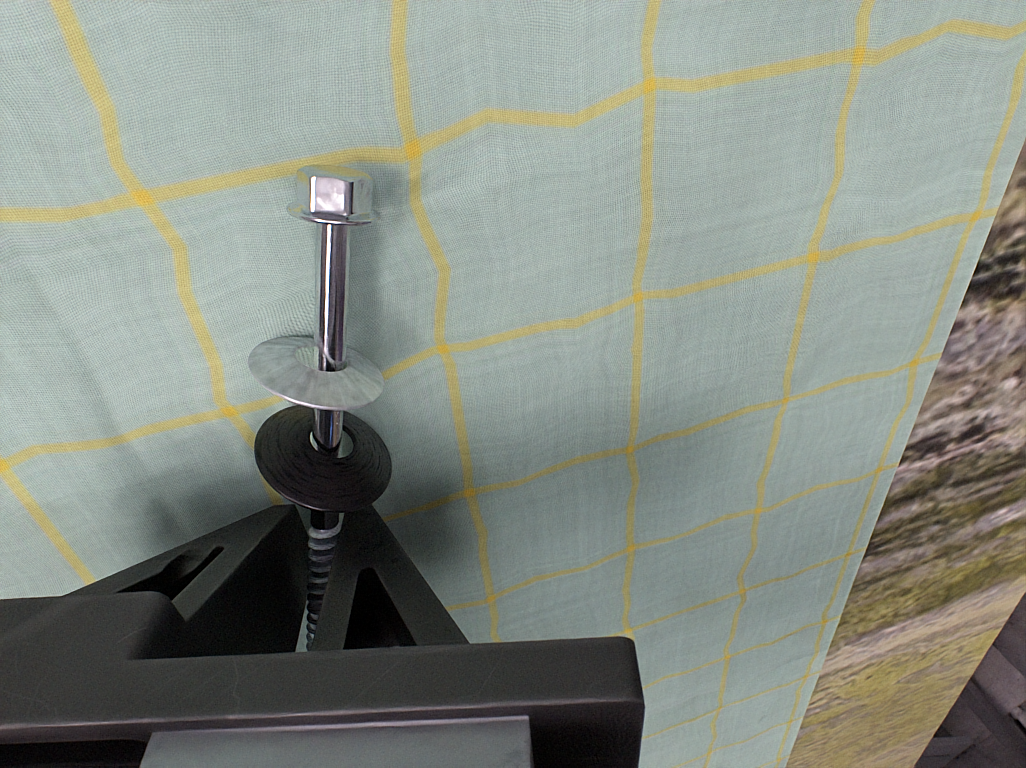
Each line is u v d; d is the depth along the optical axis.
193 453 0.121
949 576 0.250
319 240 0.096
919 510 0.214
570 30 0.098
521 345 0.129
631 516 0.170
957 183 0.137
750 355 0.149
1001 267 0.158
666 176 0.117
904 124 0.125
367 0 0.088
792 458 0.176
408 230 0.108
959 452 0.201
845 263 0.141
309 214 0.091
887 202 0.135
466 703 0.069
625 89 0.106
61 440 0.112
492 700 0.069
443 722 0.070
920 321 0.159
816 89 0.115
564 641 0.073
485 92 0.100
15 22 0.079
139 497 0.123
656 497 0.168
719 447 0.164
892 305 0.153
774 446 0.170
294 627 0.124
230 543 0.111
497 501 0.152
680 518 0.176
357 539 0.120
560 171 0.110
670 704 0.240
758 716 0.272
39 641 0.078
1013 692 1.197
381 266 0.109
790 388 0.159
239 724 0.071
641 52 0.103
